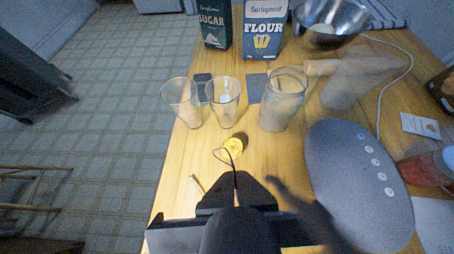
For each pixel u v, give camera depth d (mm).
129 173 1190
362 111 445
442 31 574
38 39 1936
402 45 577
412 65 517
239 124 450
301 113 455
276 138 420
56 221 1053
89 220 1043
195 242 114
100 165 1238
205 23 556
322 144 338
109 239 981
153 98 1568
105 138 1364
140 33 2222
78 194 1135
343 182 293
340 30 589
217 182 175
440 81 433
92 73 1834
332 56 571
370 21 477
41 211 1092
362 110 447
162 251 116
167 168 397
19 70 1210
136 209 1059
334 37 464
